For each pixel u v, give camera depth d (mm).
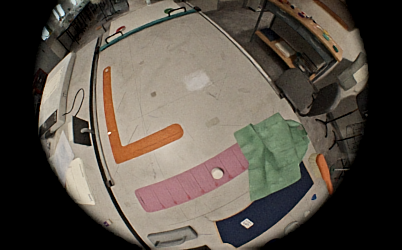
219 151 338
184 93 432
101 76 476
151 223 201
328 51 737
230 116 392
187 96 427
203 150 340
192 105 411
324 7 714
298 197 218
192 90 438
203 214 234
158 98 422
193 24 645
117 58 528
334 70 986
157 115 392
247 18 2356
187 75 469
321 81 1280
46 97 339
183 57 515
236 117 390
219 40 572
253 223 197
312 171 262
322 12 794
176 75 469
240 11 2527
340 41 731
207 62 501
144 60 512
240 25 2178
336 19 637
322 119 1215
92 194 210
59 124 308
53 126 278
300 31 979
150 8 797
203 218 226
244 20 2297
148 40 583
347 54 689
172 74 472
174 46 551
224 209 241
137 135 356
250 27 2163
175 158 327
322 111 587
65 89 406
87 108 392
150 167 308
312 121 1220
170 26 640
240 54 527
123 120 378
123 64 506
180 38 580
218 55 521
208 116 393
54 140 279
